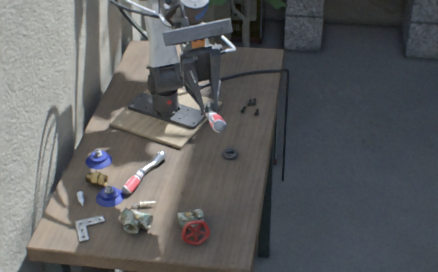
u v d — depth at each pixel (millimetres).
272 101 1830
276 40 3733
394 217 2649
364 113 3189
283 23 3882
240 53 2027
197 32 1262
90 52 1805
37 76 1473
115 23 2006
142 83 1908
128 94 1866
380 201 2721
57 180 1639
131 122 1747
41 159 1531
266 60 1994
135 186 1547
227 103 1826
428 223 2621
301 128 3106
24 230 1469
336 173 2858
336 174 2853
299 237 2573
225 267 1376
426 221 2630
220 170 1610
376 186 2791
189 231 1455
